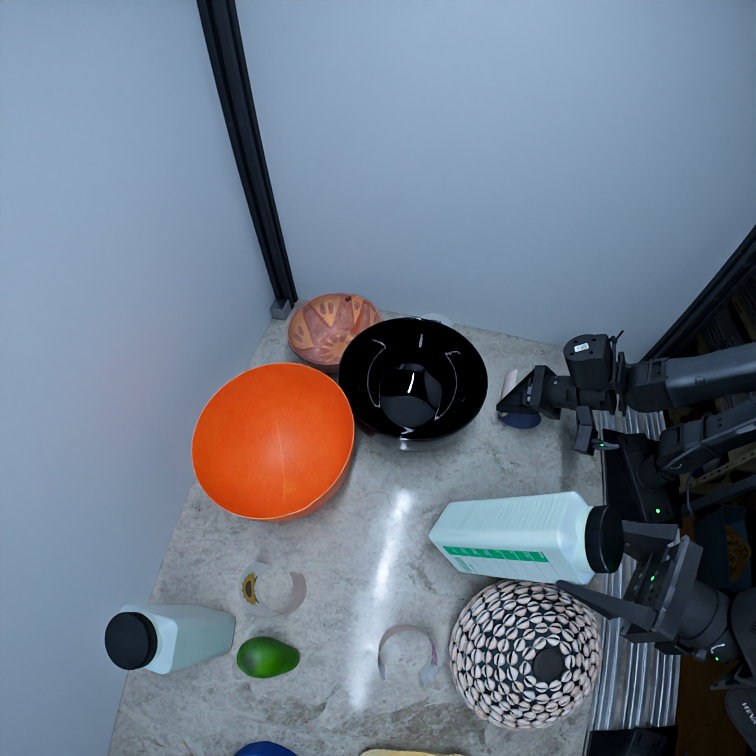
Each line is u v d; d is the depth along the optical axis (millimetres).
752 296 1084
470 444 649
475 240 588
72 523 331
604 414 657
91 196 265
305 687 446
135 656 275
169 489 531
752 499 1257
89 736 321
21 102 148
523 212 513
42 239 228
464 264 643
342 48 335
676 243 459
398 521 579
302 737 407
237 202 532
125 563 433
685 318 567
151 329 424
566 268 585
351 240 648
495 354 755
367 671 462
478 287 685
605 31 242
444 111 397
